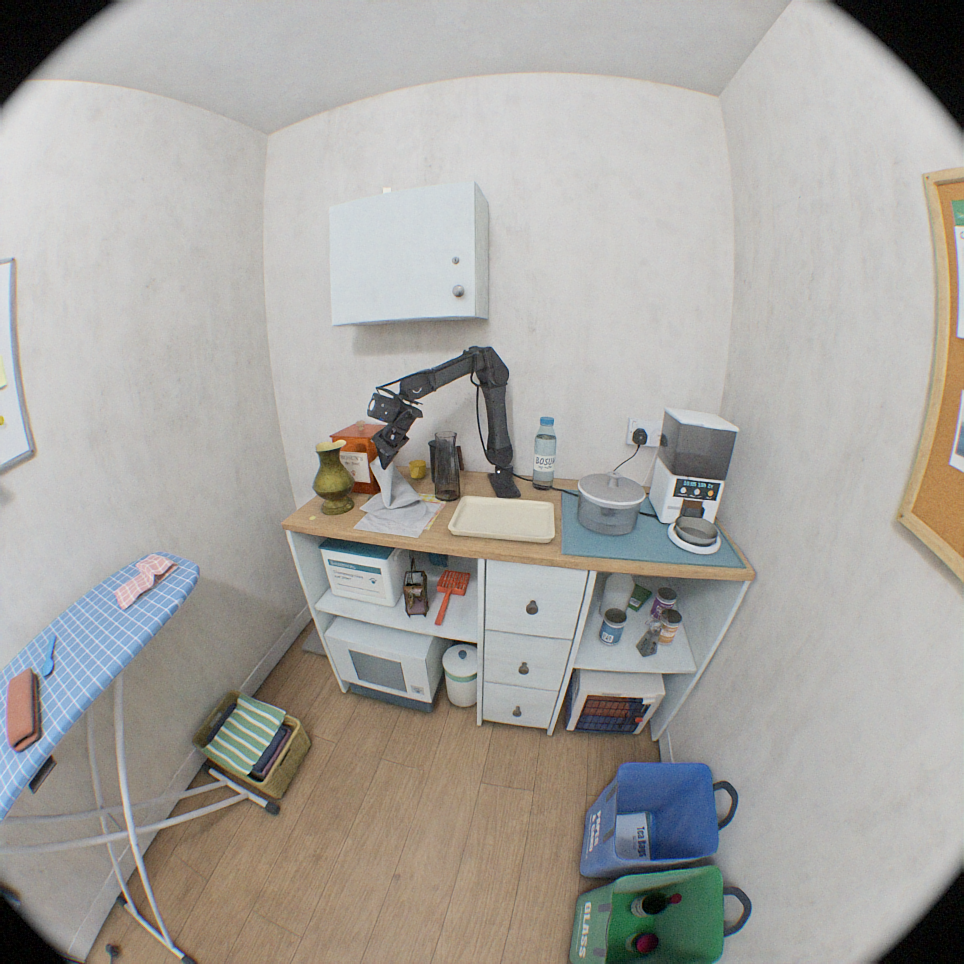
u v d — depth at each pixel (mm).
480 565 900
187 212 700
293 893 585
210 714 1006
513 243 962
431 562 1381
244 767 856
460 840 836
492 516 1012
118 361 654
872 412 363
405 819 897
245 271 1049
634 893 596
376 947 468
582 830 841
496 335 1109
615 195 817
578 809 914
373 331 1183
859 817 179
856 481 414
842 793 246
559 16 339
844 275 361
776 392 690
